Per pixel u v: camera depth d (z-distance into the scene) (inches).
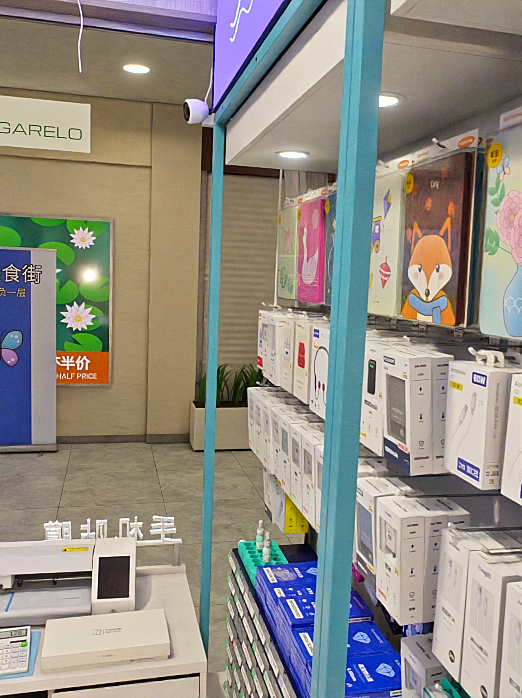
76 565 72.59
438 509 37.85
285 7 43.33
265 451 69.09
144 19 70.59
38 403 240.96
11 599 71.15
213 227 73.45
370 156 30.67
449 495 38.89
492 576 29.95
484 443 30.23
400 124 50.71
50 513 183.57
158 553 160.47
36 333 237.58
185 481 216.31
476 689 31.32
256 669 61.18
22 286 234.30
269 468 67.65
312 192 62.59
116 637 66.06
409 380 36.01
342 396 31.93
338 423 32.27
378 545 39.82
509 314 30.39
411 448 36.58
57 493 199.95
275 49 47.60
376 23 29.91
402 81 39.71
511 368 31.34
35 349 238.22
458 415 32.46
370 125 30.47
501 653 29.75
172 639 69.56
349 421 32.18
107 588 72.08
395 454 38.63
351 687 44.31
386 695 44.26
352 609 53.69
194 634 70.69
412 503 38.87
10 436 240.01
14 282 233.45
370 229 31.14
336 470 32.49
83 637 65.82
